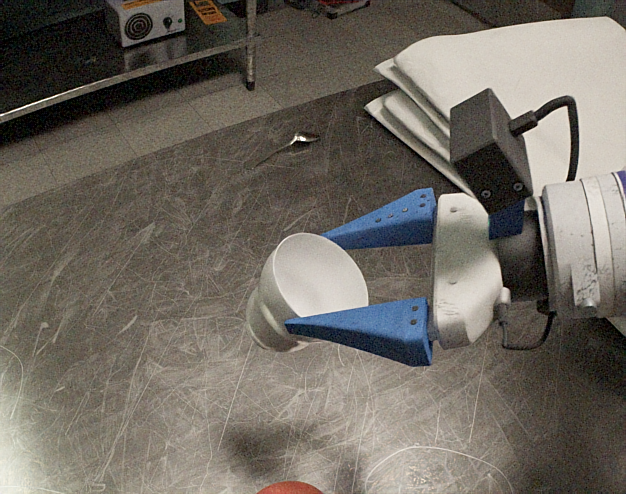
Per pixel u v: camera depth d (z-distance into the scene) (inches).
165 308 30.99
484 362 29.64
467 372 29.26
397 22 123.77
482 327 16.83
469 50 38.28
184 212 35.26
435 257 17.91
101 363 28.81
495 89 37.55
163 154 38.45
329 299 21.53
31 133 96.38
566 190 16.34
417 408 27.98
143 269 32.52
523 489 25.51
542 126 37.69
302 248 20.97
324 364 29.31
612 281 15.43
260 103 102.52
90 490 24.84
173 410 27.47
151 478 25.38
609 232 15.21
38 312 30.49
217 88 105.07
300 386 28.52
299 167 38.04
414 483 25.68
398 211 20.21
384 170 38.21
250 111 100.98
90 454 25.88
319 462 26.19
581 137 37.77
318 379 28.78
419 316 16.64
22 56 92.70
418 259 33.68
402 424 27.45
